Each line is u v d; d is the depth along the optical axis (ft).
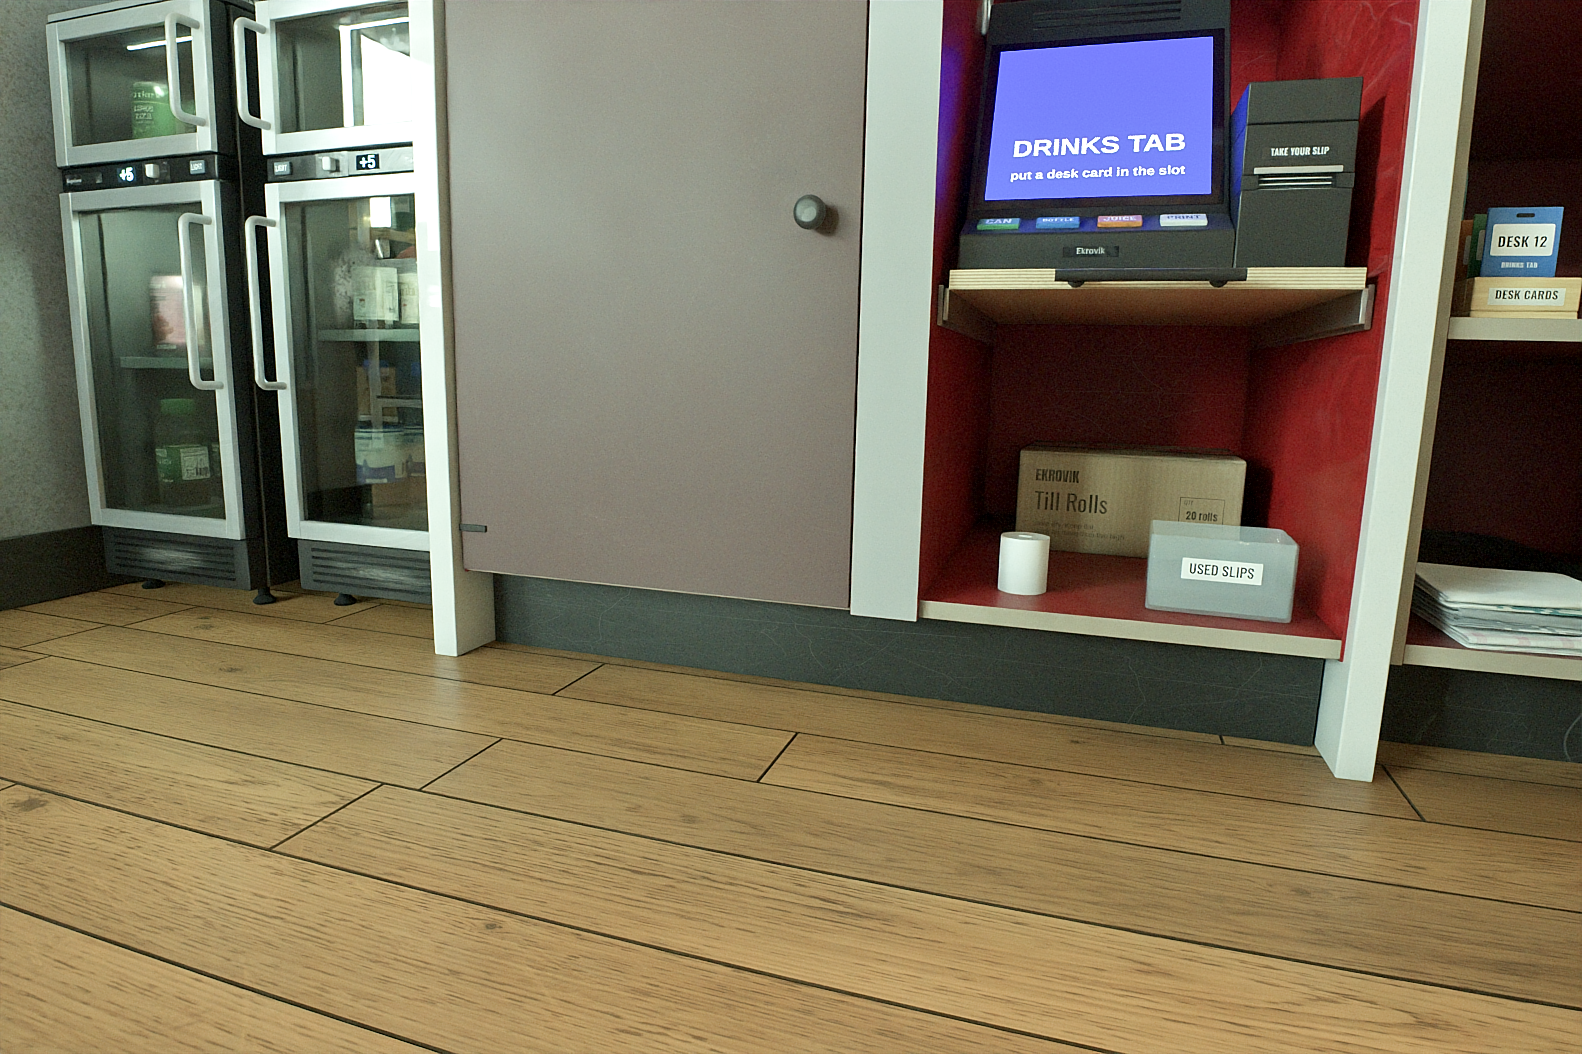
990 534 4.129
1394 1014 1.553
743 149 2.807
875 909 1.860
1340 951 1.731
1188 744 2.742
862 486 2.856
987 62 3.098
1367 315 2.452
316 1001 1.537
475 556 3.369
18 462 3.924
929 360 2.745
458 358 3.257
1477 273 2.524
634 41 2.863
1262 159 2.489
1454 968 1.677
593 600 3.458
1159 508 3.587
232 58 3.648
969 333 3.494
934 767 2.550
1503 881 1.981
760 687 3.176
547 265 3.085
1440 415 4.034
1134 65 2.927
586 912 1.826
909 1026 1.520
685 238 2.913
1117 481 3.630
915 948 1.733
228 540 3.942
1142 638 2.689
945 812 2.285
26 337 3.916
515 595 3.569
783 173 2.779
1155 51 2.923
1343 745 2.491
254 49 3.734
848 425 2.839
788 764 2.551
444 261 3.195
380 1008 1.527
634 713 2.906
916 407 2.763
